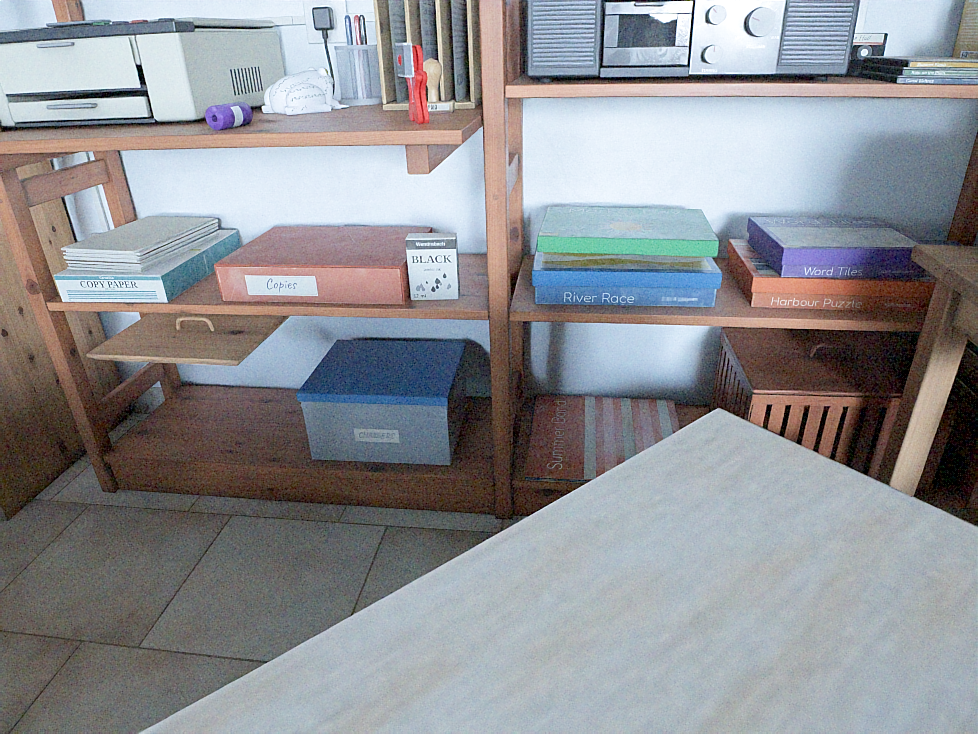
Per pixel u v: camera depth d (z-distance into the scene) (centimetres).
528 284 117.9
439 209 133.7
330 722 26.8
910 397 95.2
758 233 112.1
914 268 100.5
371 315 109.8
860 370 114.6
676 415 139.7
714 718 26.5
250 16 120.4
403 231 126.4
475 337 146.5
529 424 140.1
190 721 26.8
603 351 144.4
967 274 78.3
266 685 28.4
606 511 38.5
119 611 108.0
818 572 33.6
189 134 82.2
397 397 120.5
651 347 142.6
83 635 103.5
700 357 142.3
